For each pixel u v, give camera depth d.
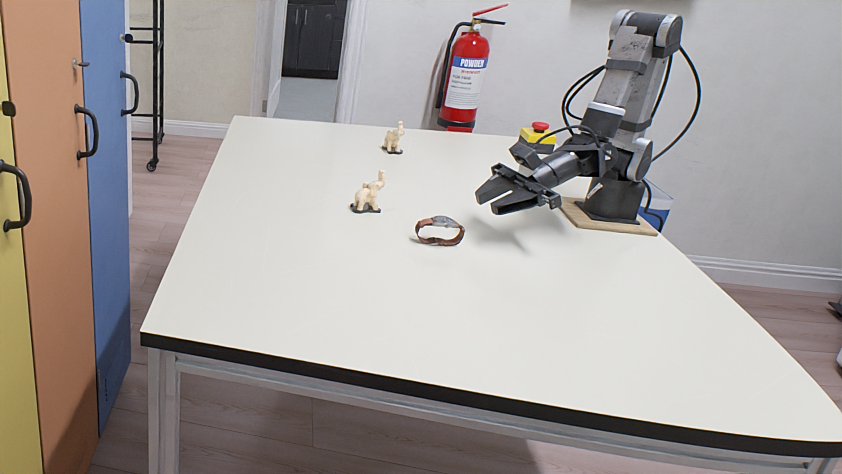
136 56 3.938
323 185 1.382
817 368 1.857
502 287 0.988
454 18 2.255
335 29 5.428
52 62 0.981
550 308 0.933
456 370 0.799
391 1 2.285
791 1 1.984
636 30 1.054
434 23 2.277
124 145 1.470
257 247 1.105
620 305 0.942
